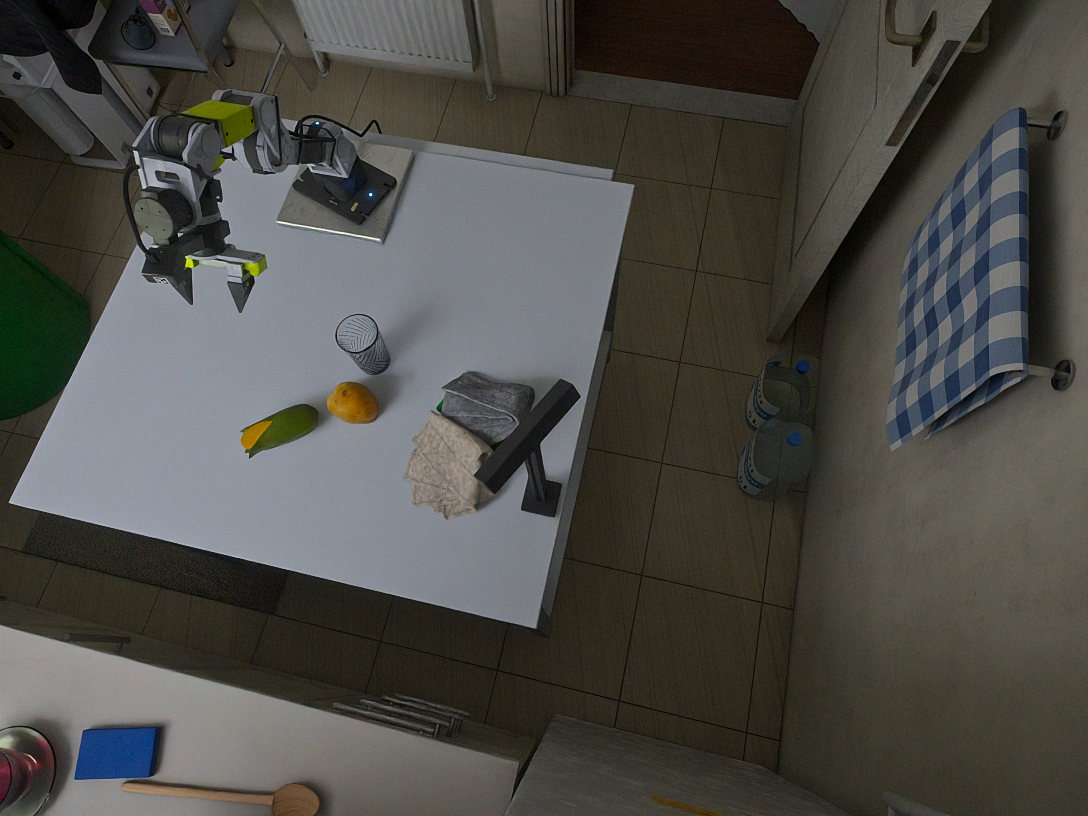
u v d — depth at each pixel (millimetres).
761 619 1872
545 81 2481
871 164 1391
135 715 1014
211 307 1363
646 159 2417
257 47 2666
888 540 1347
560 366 1283
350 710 1092
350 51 2442
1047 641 827
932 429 1152
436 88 2574
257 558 1185
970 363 981
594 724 1713
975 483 1065
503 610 1136
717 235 2297
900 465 1361
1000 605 936
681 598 1900
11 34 1892
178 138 915
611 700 1819
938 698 1047
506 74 2508
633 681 1833
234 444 1260
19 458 2137
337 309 1348
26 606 1828
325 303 1354
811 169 1920
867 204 1953
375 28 2327
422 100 2557
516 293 1341
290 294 1364
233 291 1046
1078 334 886
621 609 1898
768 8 2634
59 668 1042
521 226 1394
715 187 2364
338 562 1177
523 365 1288
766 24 2607
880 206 1828
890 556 1323
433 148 1477
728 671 1830
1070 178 974
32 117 2273
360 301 1352
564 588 1924
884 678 1243
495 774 965
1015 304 923
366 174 1417
